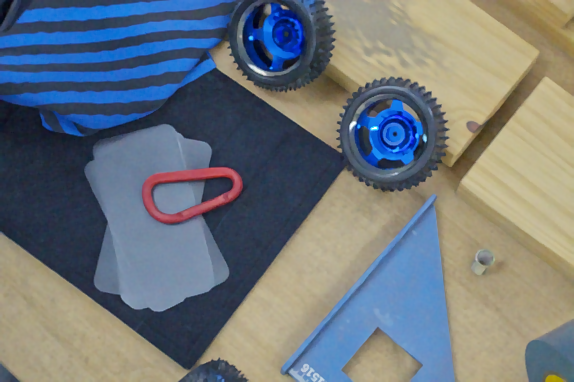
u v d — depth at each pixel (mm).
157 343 926
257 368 927
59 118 974
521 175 962
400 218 974
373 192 981
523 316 949
